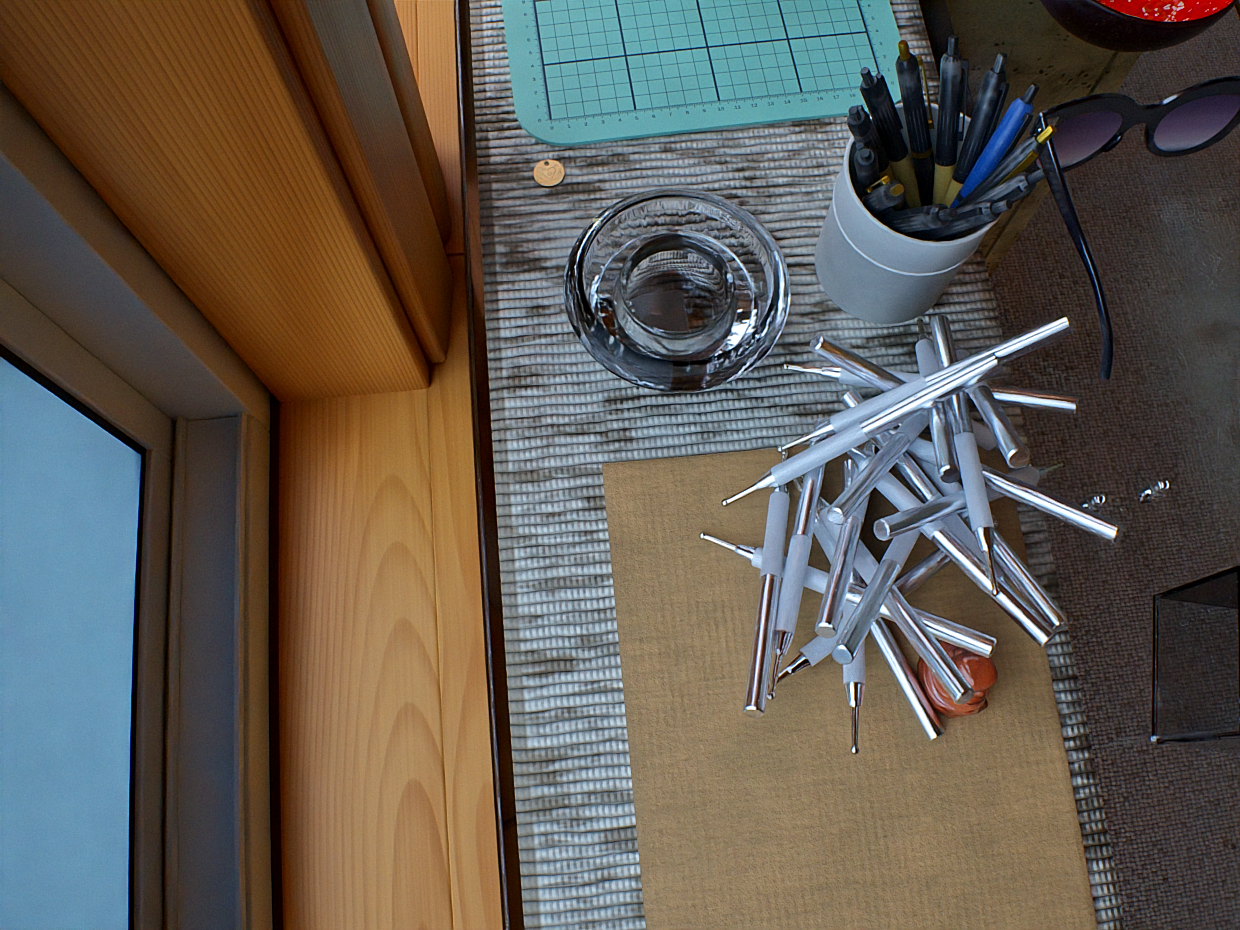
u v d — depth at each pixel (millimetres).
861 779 457
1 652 356
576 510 499
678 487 499
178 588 498
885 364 524
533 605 484
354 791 501
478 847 493
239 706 478
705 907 439
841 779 456
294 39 316
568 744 464
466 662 522
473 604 531
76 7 270
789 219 551
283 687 516
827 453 467
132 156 339
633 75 576
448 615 529
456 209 604
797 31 587
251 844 465
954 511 450
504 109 572
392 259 457
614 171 559
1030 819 451
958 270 542
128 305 404
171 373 472
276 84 313
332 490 549
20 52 284
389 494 549
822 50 583
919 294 498
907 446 472
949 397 446
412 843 493
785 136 567
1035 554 493
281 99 320
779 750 460
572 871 447
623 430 512
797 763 459
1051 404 470
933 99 577
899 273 477
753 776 457
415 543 541
